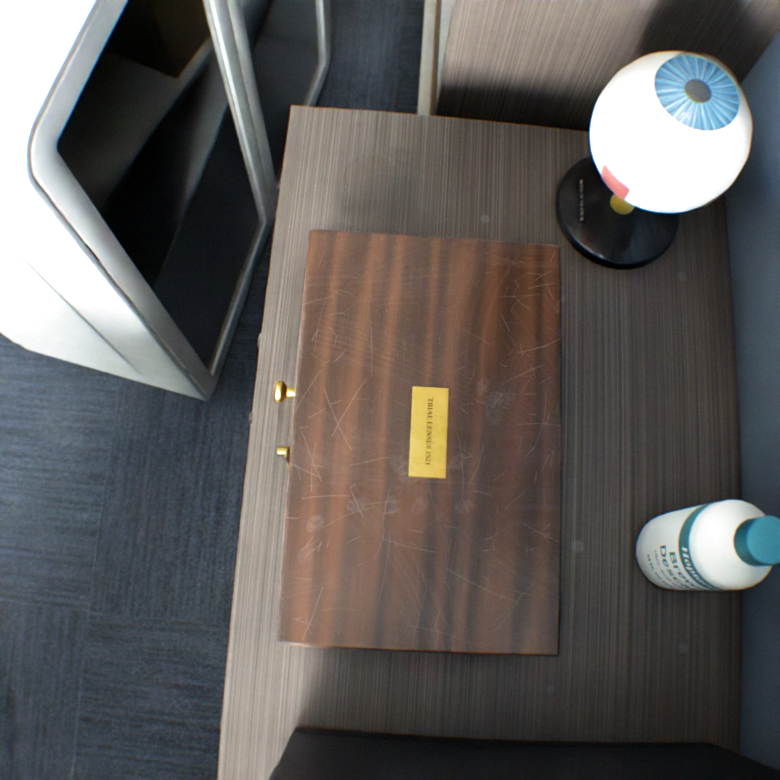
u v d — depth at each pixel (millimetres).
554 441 577
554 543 557
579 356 683
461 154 729
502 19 649
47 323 1090
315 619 538
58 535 1350
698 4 603
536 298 605
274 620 616
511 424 579
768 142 646
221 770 584
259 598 620
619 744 587
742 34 631
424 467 567
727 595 634
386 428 574
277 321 680
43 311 1021
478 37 676
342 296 599
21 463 1379
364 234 613
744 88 695
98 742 1262
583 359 682
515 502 564
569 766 506
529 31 662
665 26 635
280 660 608
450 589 546
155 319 1000
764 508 617
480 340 594
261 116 1214
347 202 712
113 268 822
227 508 1376
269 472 646
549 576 551
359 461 567
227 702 598
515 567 552
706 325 696
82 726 1267
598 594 631
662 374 682
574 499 651
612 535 644
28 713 1268
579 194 707
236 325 1462
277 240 699
